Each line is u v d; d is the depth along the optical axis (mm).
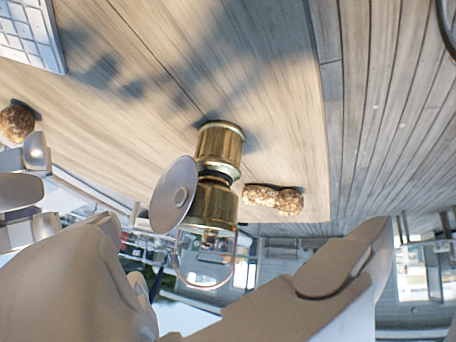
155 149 293
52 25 111
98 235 59
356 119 1294
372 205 2919
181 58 148
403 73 893
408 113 1139
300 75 150
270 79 158
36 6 93
